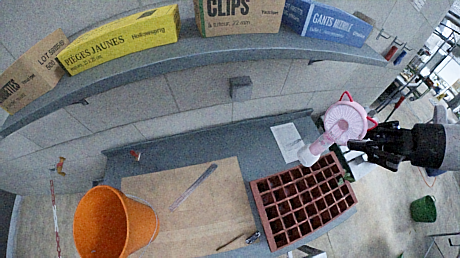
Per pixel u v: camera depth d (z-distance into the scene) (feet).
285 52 0.682
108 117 1.581
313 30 0.762
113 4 0.657
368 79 2.332
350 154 2.314
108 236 1.164
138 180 1.993
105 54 0.570
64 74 0.597
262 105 2.321
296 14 0.764
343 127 0.782
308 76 1.947
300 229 1.678
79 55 0.497
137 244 1.043
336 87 2.350
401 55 1.636
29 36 0.409
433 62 3.560
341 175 1.940
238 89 1.639
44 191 3.060
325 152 2.374
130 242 0.882
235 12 0.614
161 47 0.642
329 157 2.181
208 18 0.605
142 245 1.175
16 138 0.962
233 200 1.924
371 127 0.626
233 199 1.931
